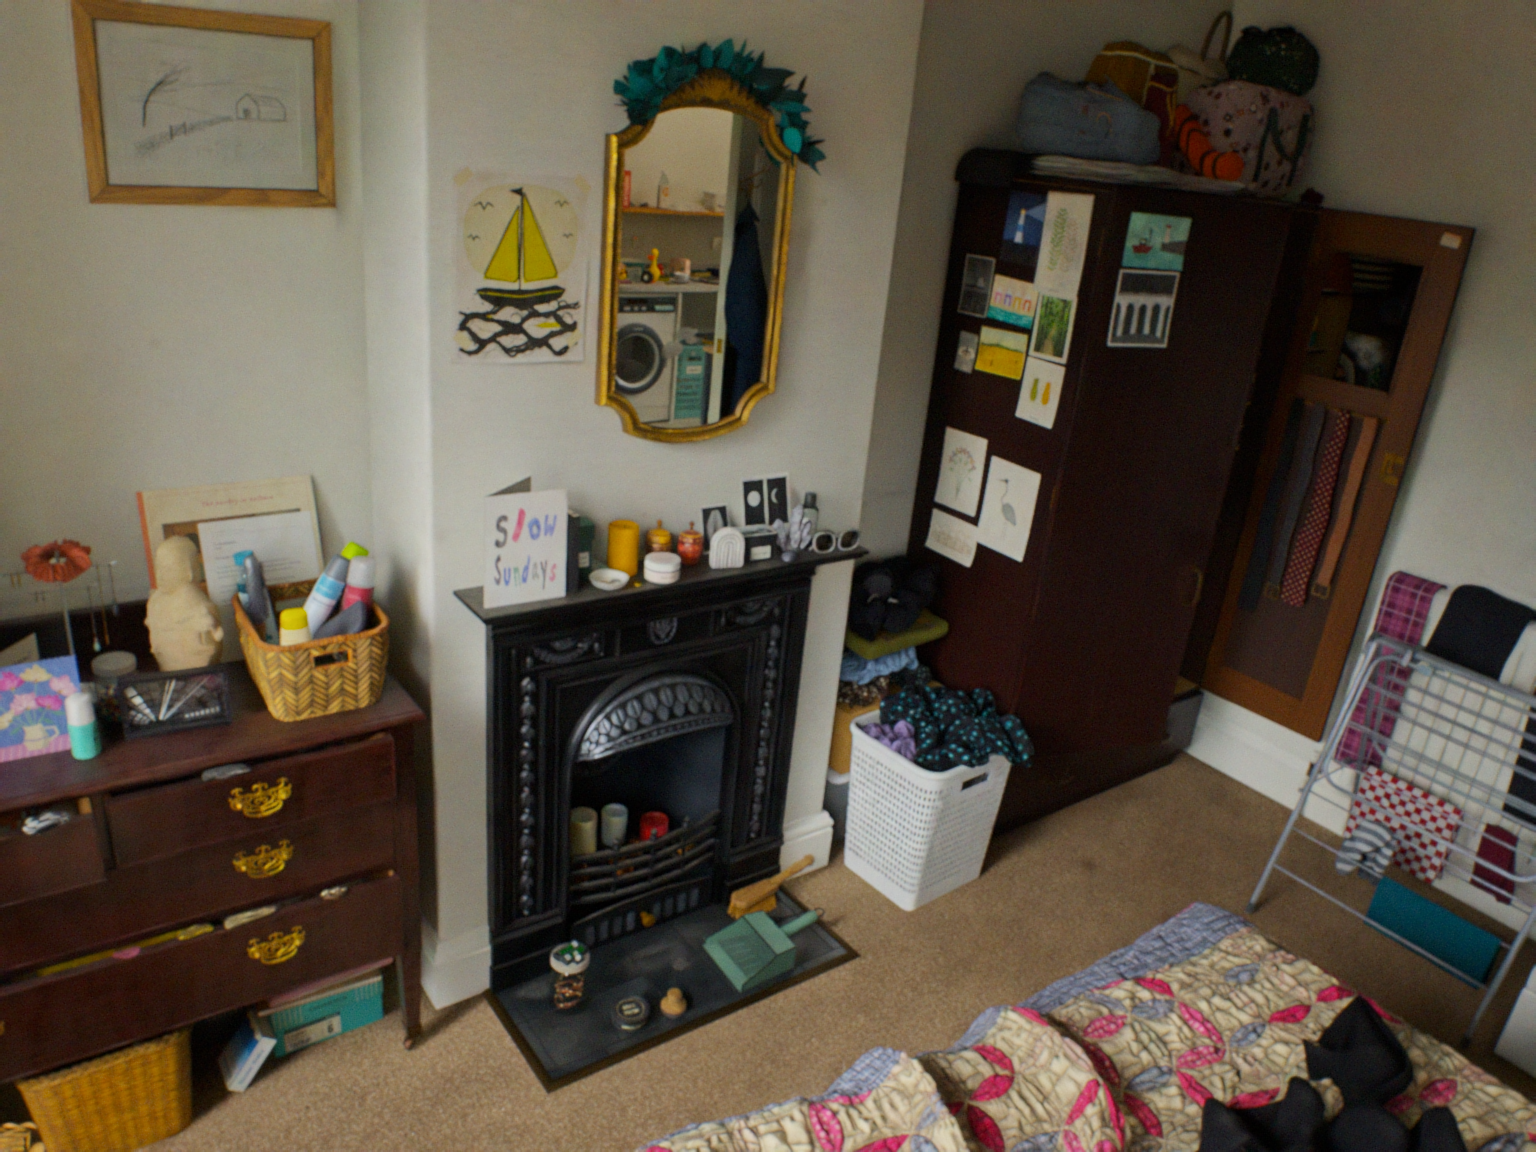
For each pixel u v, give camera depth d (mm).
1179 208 2592
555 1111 2222
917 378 3099
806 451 2523
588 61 1911
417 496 2075
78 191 1811
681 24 1984
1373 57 3014
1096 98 2631
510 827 2386
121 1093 1960
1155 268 2633
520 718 2300
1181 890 3102
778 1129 1499
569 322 2067
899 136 2358
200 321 1995
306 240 2052
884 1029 2515
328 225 2065
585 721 2386
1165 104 2740
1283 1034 1712
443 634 2150
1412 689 2871
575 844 2715
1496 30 2755
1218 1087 1623
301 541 2206
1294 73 2895
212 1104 2148
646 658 2431
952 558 3112
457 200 1865
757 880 2897
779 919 2835
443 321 1930
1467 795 2888
